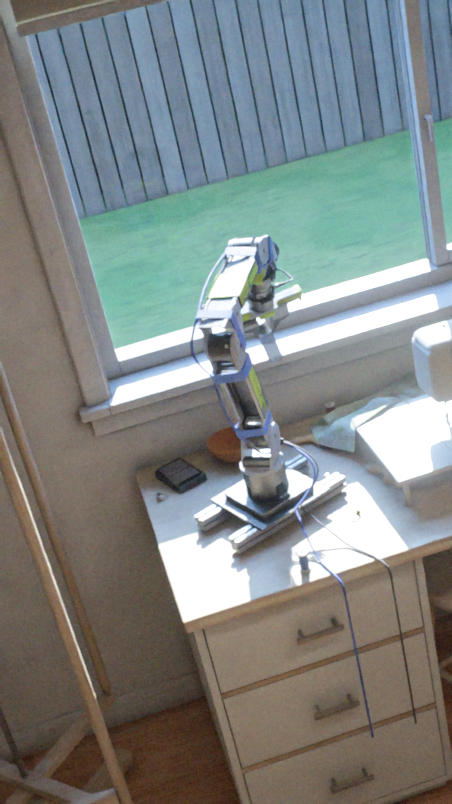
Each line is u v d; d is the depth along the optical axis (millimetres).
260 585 2049
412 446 2235
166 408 2506
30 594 2643
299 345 2509
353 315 2598
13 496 1849
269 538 2182
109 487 2571
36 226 2253
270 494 2203
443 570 2418
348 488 2286
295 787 2297
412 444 2242
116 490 2579
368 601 2132
